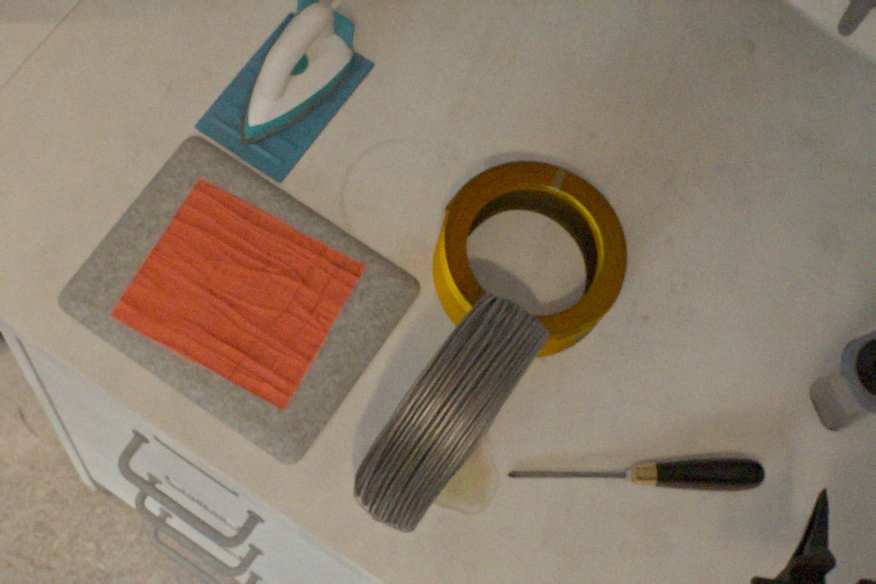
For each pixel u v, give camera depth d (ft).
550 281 3.962
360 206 3.969
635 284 3.992
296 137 4.005
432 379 3.170
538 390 3.844
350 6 4.195
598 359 3.898
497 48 4.208
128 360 3.726
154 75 4.032
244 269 3.813
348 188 3.983
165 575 5.902
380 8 4.206
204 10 4.129
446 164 4.049
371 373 3.801
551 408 3.830
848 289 4.076
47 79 3.986
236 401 3.686
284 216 3.886
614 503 3.758
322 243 3.872
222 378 3.701
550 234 4.013
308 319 3.786
